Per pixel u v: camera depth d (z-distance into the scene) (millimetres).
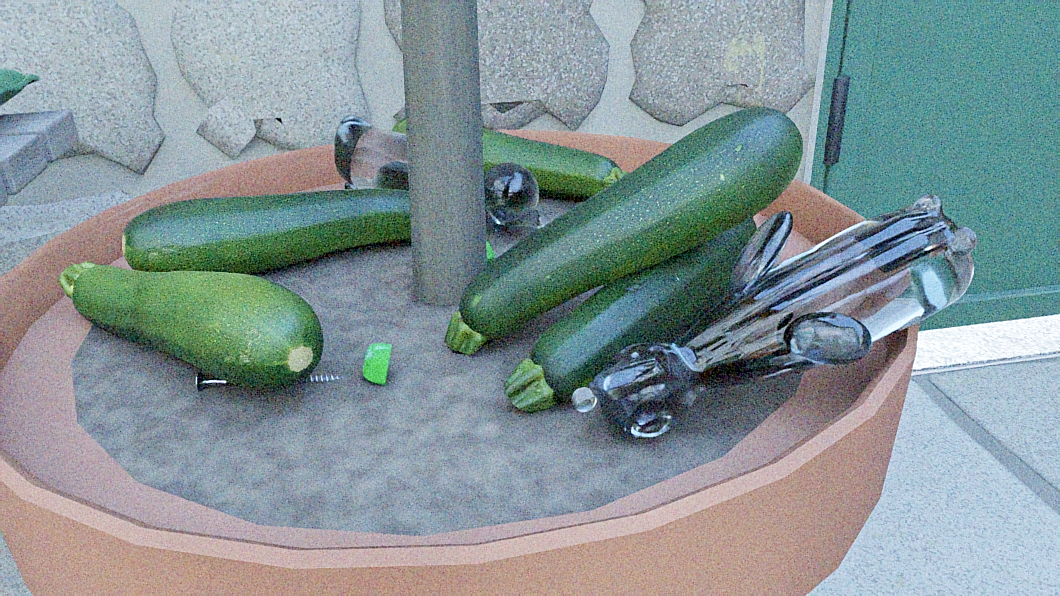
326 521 314
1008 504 881
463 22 402
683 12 859
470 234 454
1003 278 1131
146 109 819
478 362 412
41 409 391
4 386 411
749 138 388
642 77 888
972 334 1203
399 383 397
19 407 393
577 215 399
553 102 879
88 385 408
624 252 393
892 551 826
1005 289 1140
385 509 318
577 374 364
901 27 948
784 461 289
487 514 315
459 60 408
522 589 264
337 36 815
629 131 920
